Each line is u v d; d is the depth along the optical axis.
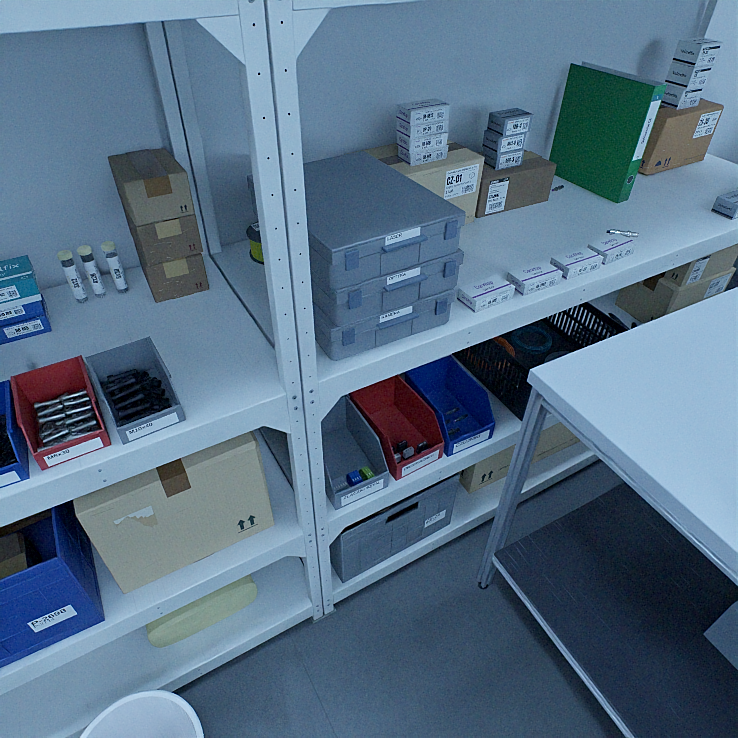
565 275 1.275
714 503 0.868
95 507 0.983
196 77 1.150
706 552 0.867
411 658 1.520
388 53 1.330
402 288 1.016
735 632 1.262
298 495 1.187
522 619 1.605
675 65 1.659
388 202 1.015
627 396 1.052
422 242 0.972
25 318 1.075
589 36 1.607
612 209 1.568
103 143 1.135
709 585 1.450
